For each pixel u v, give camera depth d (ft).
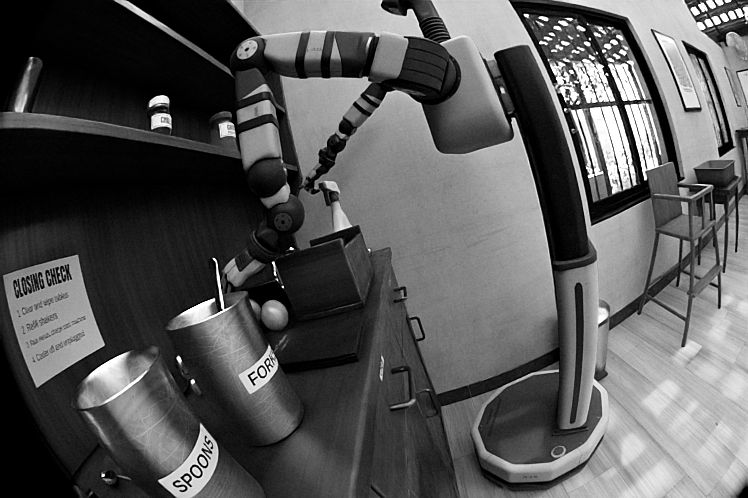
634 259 3.852
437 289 3.748
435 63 1.277
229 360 0.519
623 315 3.958
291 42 1.119
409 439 1.151
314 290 1.575
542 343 3.930
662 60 3.375
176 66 1.136
